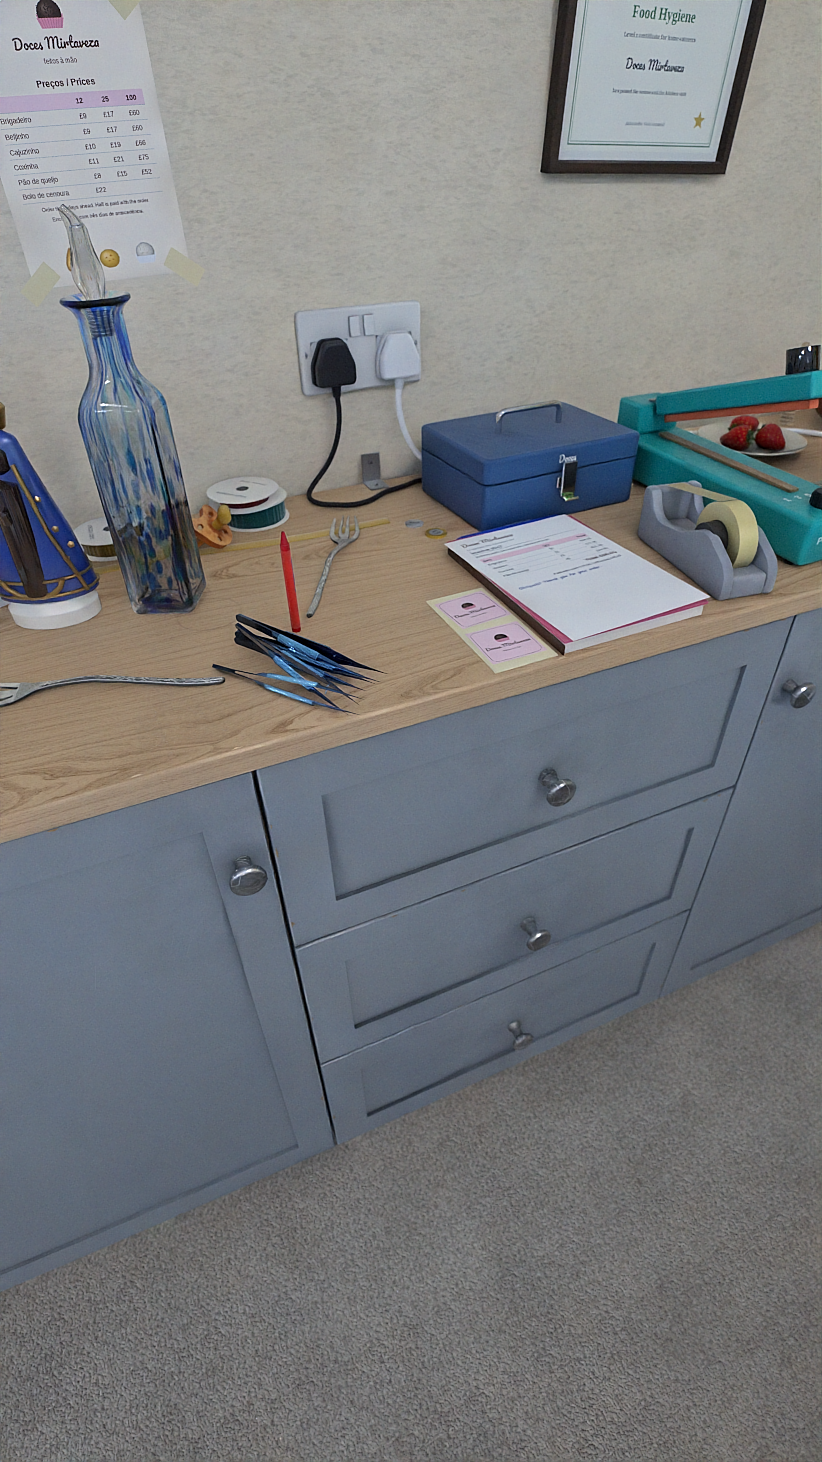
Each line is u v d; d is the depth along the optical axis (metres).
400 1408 0.814
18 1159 0.692
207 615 0.649
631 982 1.035
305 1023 0.744
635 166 0.800
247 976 0.660
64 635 0.628
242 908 0.604
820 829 0.994
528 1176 1.005
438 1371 0.840
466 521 0.793
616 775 0.719
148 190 0.657
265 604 0.662
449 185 0.755
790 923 1.149
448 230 0.781
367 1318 0.882
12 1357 0.854
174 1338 0.869
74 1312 0.890
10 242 0.640
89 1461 0.780
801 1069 1.111
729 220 0.901
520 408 0.782
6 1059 0.603
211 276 0.719
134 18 0.585
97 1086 0.674
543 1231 0.952
